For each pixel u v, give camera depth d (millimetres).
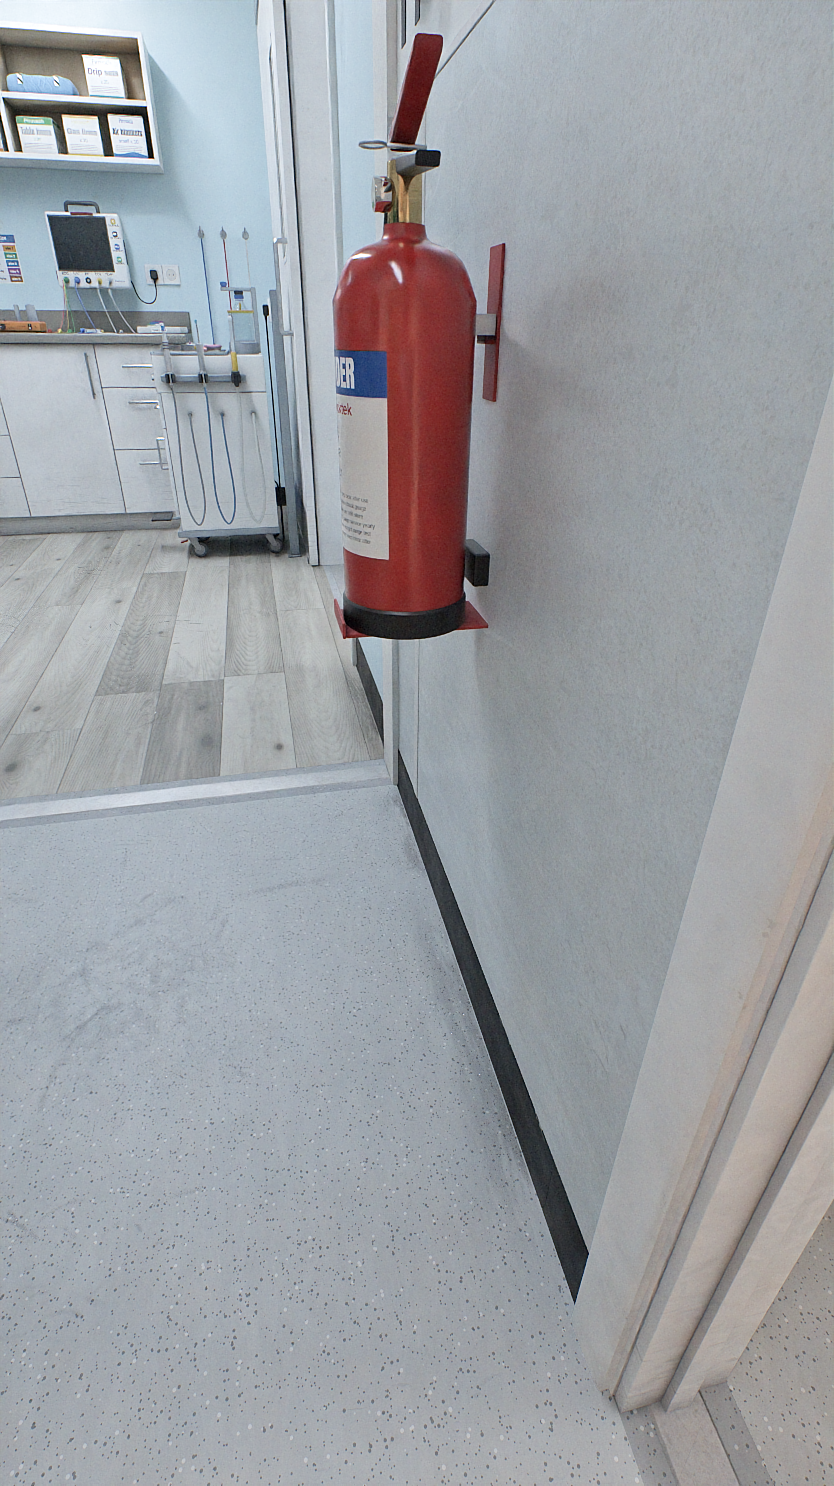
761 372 361
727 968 419
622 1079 610
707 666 431
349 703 2020
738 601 396
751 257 359
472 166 749
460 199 798
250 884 1360
